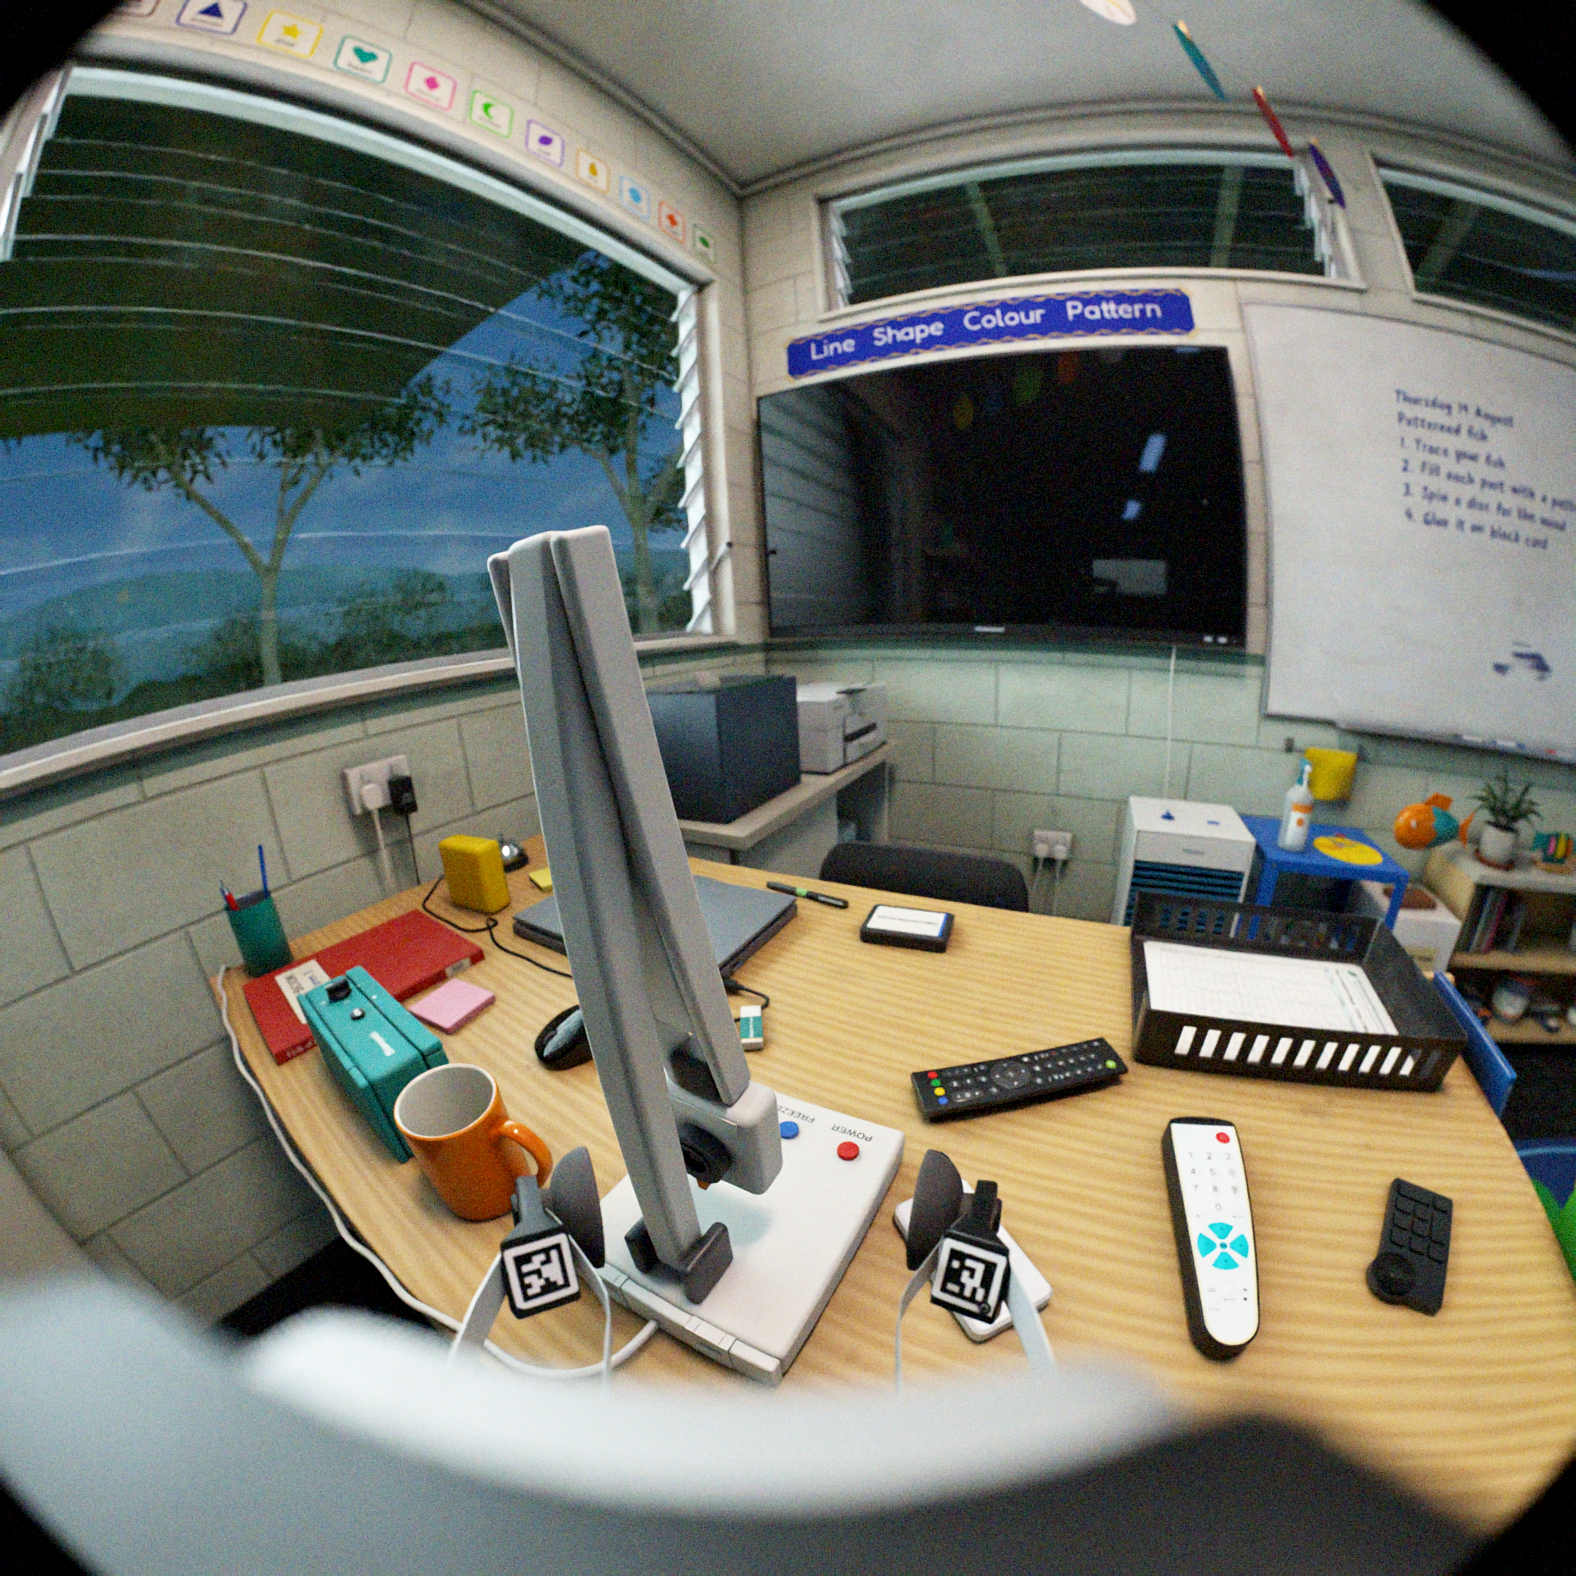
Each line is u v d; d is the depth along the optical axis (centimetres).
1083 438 126.4
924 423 145.9
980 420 138.2
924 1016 56.0
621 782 19.0
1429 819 92.7
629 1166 24.4
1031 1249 29.7
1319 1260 21.3
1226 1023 39.3
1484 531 75.3
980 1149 38.9
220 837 65.2
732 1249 29.3
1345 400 88.1
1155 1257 26.5
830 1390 22.3
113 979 48.9
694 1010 23.9
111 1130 44.4
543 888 89.3
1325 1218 23.9
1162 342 110.6
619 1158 40.1
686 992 23.5
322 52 31.1
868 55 80.3
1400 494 88.0
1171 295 103.5
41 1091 35.5
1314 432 96.7
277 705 70.7
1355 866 94.6
